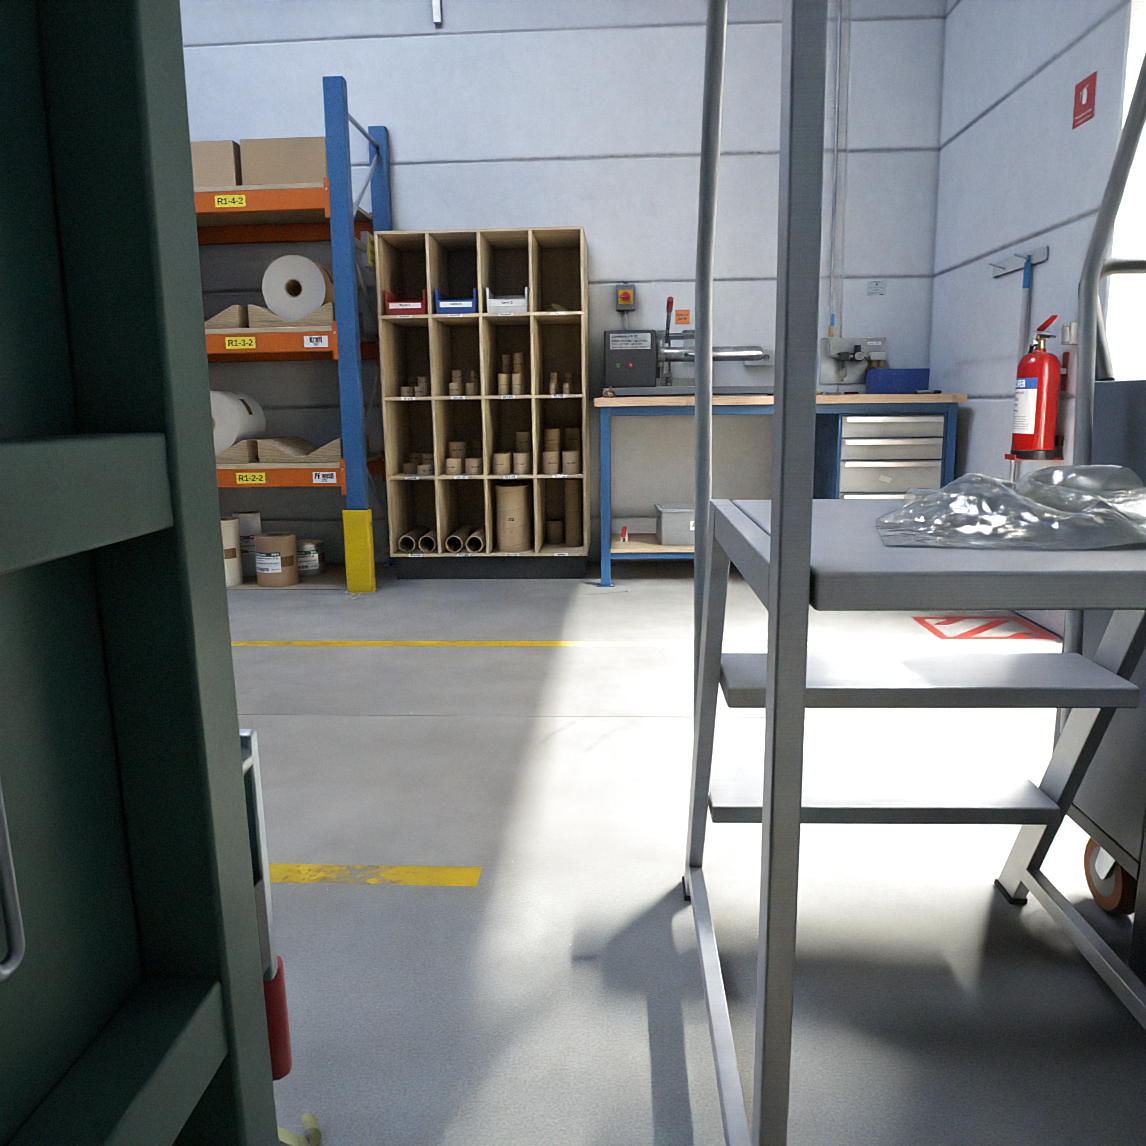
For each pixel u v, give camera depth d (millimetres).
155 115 527
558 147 4601
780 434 640
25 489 419
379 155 4582
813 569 665
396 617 3768
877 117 4491
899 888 1616
